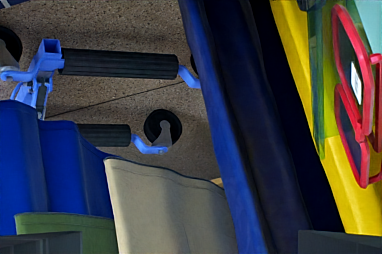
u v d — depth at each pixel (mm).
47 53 2068
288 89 1150
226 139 893
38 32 2137
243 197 866
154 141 2573
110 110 2584
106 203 1290
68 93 2440
